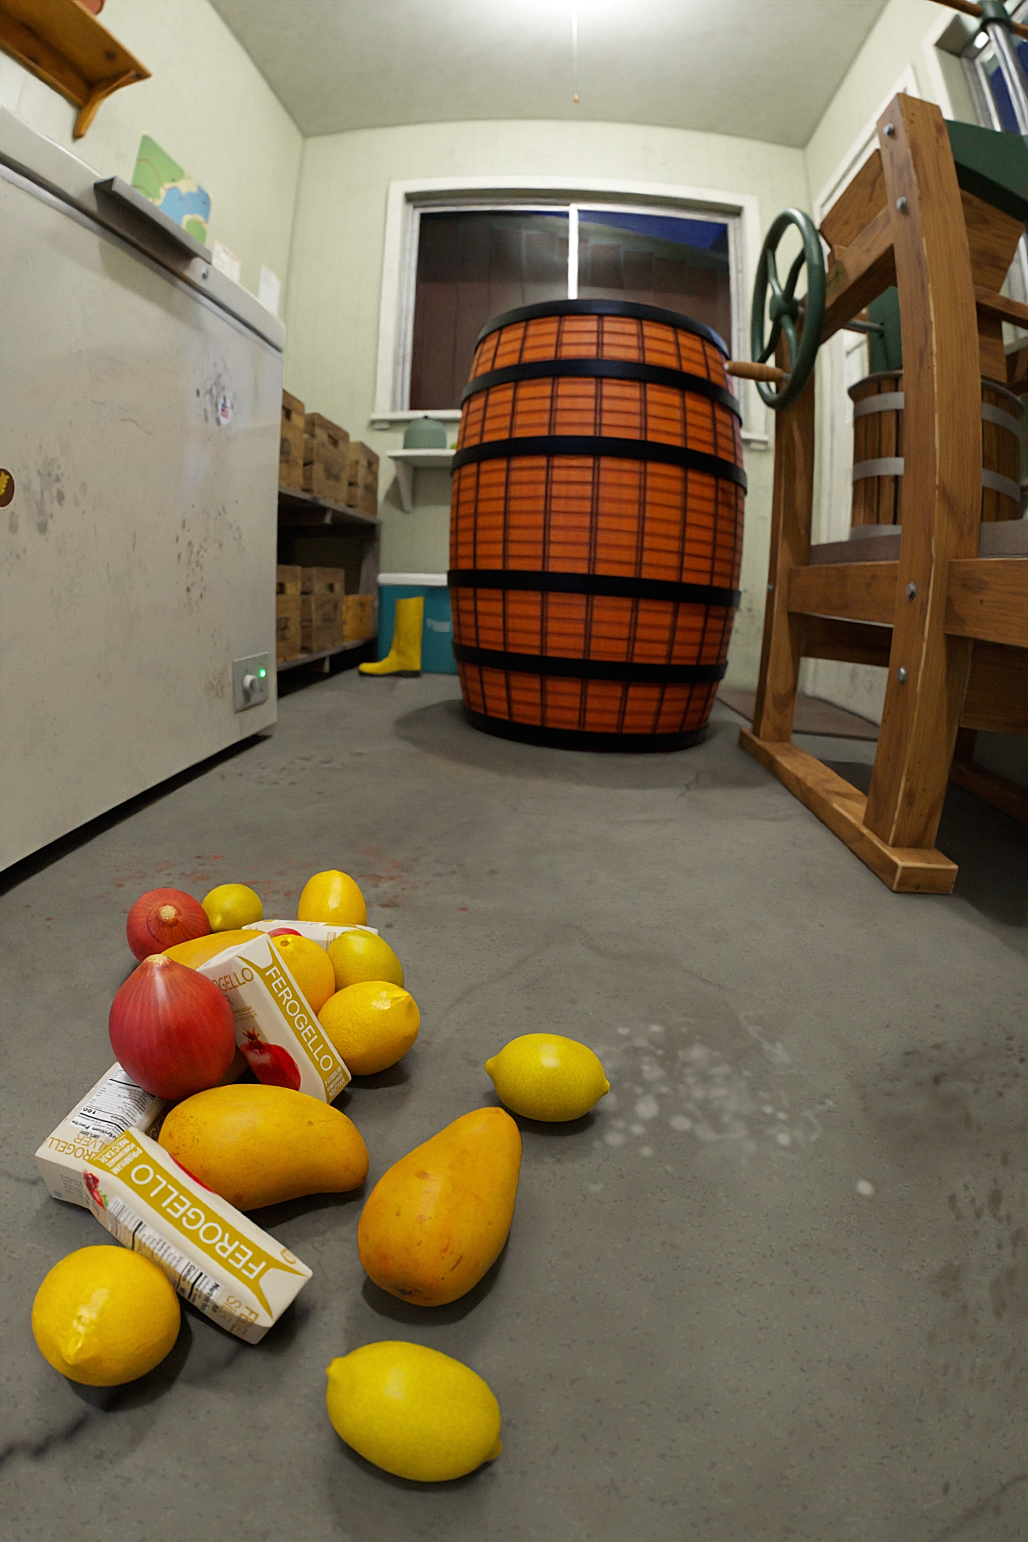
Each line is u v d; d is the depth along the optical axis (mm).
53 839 695
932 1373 189
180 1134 285
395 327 2320
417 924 632
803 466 1159
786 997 516
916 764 715
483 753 1275
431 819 914
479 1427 171
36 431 567
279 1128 303
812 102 1473
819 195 1765
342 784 1053
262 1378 213
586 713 1286
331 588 2057
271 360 1085
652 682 1252
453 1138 293
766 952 589
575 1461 182
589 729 1302
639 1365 226
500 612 1285
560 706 1294
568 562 1182
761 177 1888
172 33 1046
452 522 1384
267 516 1190
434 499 2504
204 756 1059
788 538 1207
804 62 1257
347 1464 178
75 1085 377
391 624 2332
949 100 820
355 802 971
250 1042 366
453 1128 305
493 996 522
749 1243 288
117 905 625
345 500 2047
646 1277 274
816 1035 463
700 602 1218
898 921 641
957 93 803
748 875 762
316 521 1935
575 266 2209
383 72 1624
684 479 1136
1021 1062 397
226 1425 187
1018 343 915
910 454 669
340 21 1303
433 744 1333
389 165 2075
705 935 622
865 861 793
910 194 515
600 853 818
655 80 1569
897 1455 154
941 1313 219
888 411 910
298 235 2216
